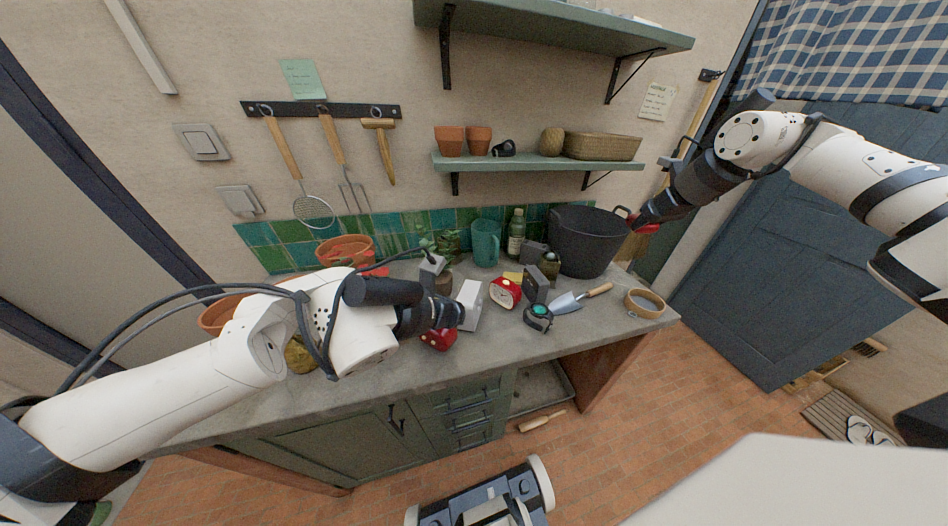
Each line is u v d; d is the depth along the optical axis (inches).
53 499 4.76
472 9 15.88
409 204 29.36
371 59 19.98
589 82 26.32
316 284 8.88
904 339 42.98
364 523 33.48
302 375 18.62
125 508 31.92
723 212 59.18
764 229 49.41
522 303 27.20
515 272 32.48
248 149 21.25
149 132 18.32
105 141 17.68
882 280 7.91
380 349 8.66
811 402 51.24
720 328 61.21
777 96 18.11
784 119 10.94
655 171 37.63
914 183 7.41
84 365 6.43
